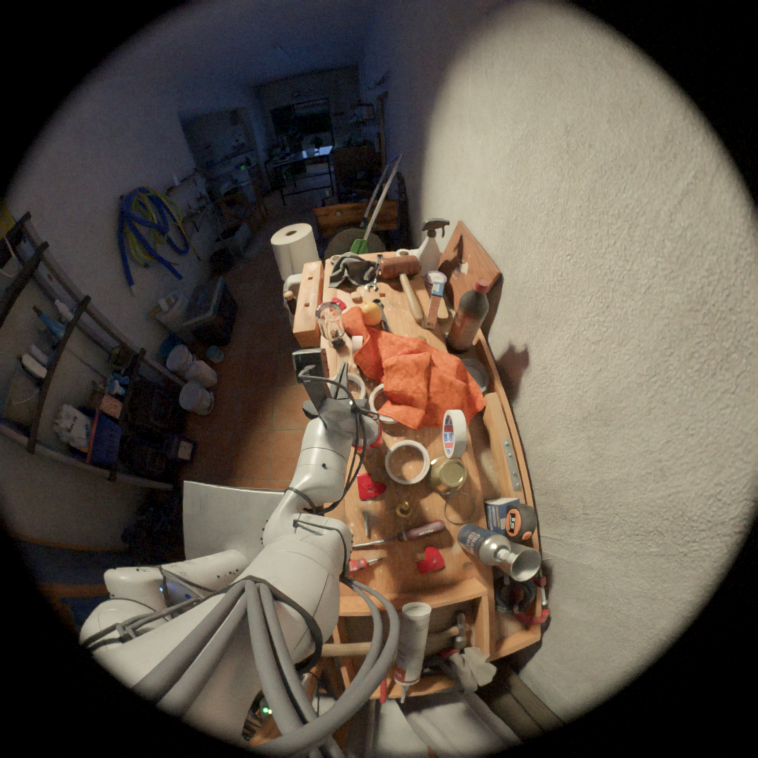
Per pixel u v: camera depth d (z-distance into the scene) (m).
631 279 0.167
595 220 0.196
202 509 0.382
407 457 0.465
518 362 0.502
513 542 0.350
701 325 0.068
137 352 0.959
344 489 0.283
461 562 0.335
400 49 0.453
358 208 1.391
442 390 0.492
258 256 2.434
